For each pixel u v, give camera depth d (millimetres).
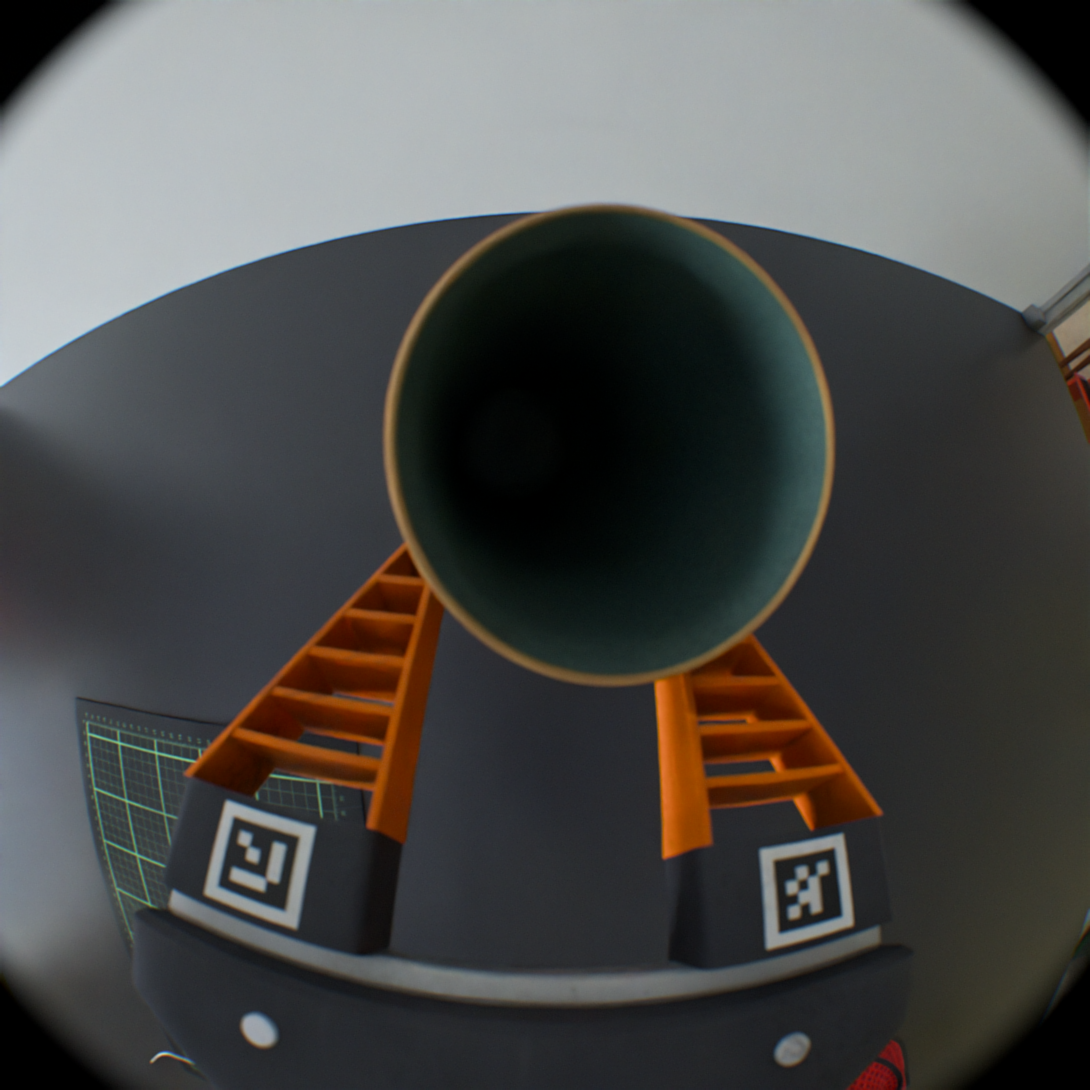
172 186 224
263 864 53
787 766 85
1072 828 196
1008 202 201
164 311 337
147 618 267
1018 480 286
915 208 267
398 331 314
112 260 267
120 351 329
